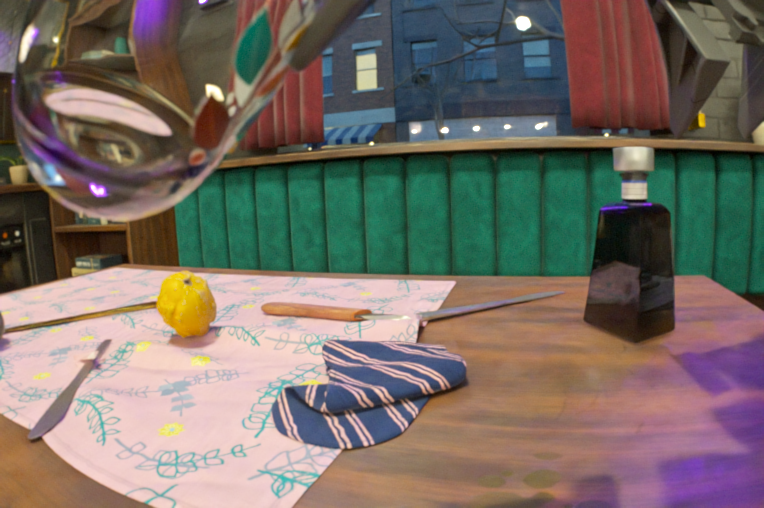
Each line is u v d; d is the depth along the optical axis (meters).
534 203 1.359
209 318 0.400
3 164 1.815
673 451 0.193
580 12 1.235
